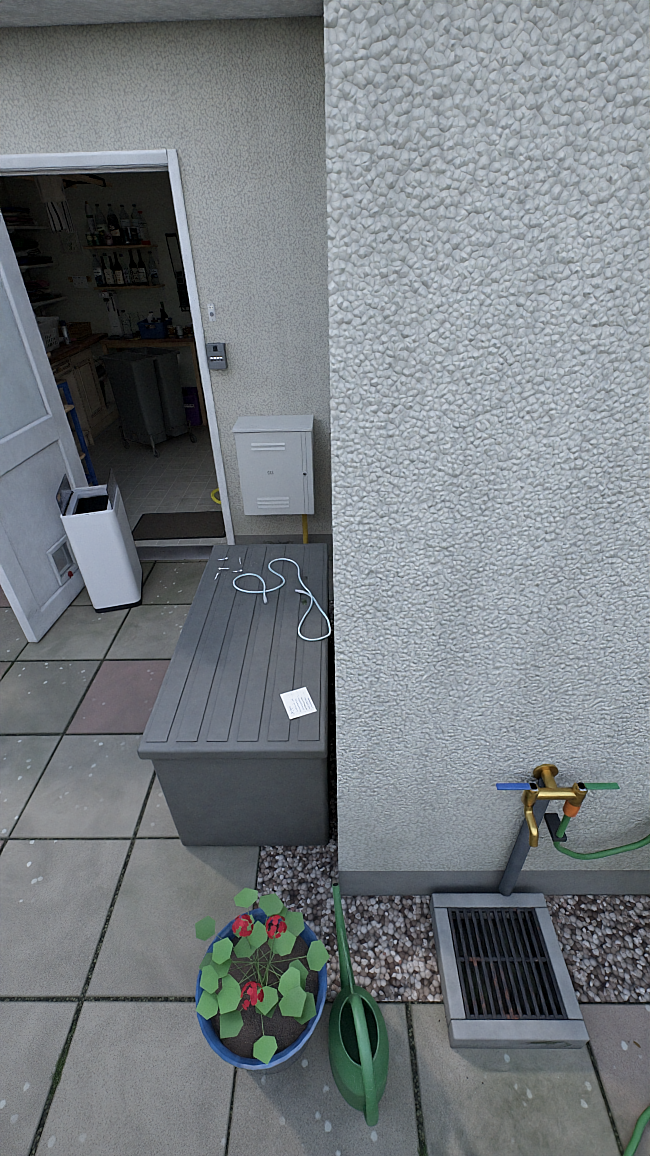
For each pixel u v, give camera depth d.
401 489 0.793
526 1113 1.202
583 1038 1.246
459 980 1.351
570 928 1.519
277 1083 1.253
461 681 1.042
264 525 3.186
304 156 2.148
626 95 0.531
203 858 1.712
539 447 0.752
